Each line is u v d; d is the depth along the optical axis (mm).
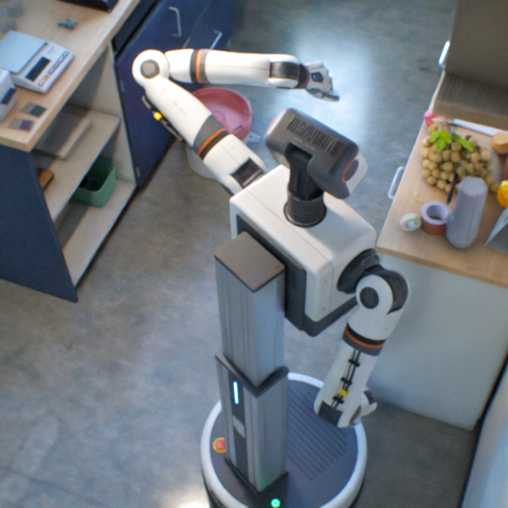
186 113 2056
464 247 2410
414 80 4151
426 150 2625
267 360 2112
